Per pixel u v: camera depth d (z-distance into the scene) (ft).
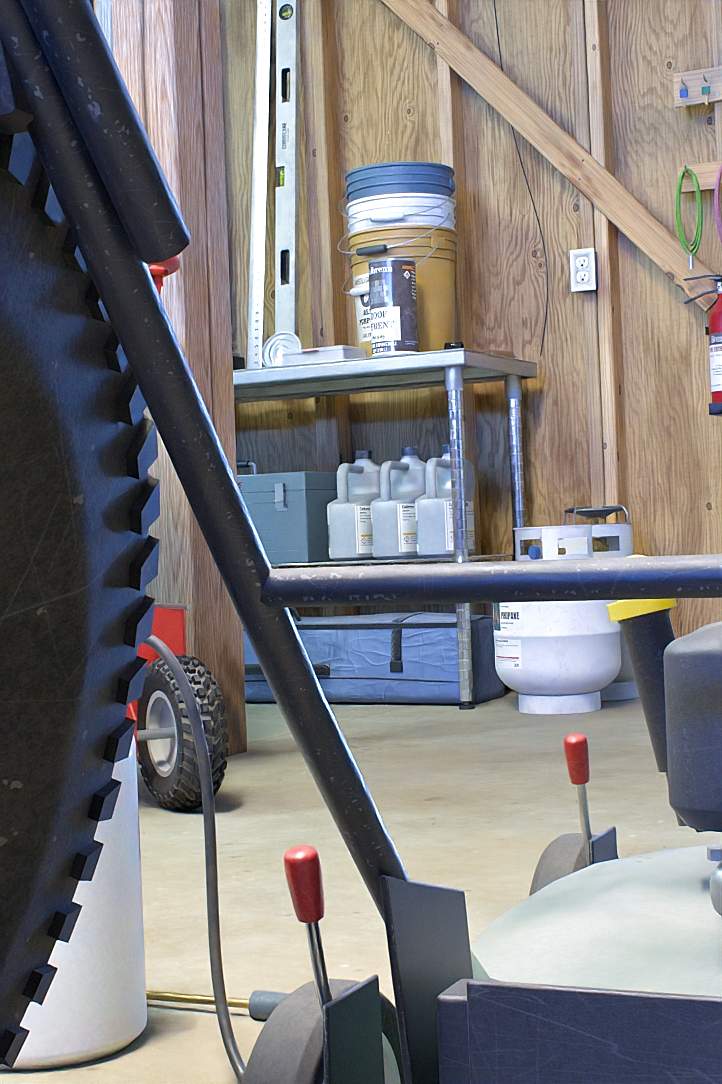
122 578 2.698
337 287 16.455
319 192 16.394
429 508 14.355
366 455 15.131
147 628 2.810
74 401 2.392
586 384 15.489
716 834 7.871
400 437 16.363
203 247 11.493
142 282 2.154
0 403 2.265
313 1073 3.033
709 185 14.573
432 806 9.047
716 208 14.426
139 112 11.372
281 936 6.182
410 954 2.878
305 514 14.824
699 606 15.038
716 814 2.922
